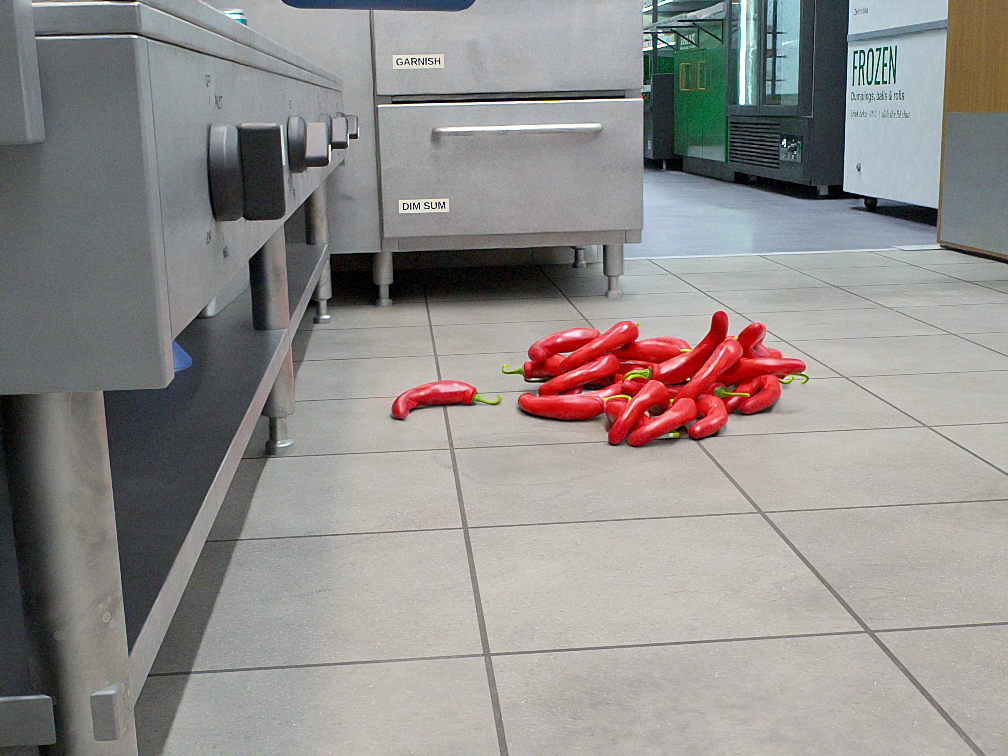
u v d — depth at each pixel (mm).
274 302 1500
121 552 756
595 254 3307
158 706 899
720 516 1277
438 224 2552
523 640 994
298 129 1147
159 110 527
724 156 6286
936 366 1953
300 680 934
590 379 1747
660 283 2911
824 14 4954
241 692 917
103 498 567
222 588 1118
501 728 855
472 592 1094
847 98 4650
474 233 2563
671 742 830
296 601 1084
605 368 1758
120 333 511
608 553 1181
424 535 1243
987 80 3129
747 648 969
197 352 1379
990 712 860
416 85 2490
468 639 998
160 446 994
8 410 547
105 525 570
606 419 1678
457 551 1196
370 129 2544
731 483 1386
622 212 2580
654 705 882
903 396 1765
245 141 669
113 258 504
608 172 2560
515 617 1039
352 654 976
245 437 1076
